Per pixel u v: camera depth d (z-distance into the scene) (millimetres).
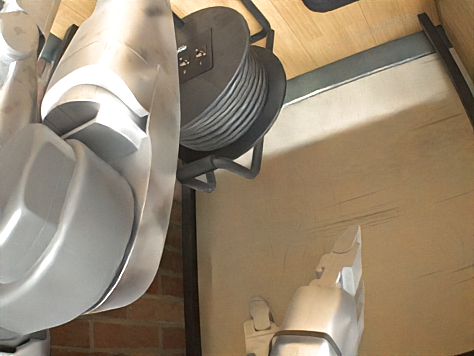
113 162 233
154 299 881
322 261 245
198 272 1000
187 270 922
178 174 648
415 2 755
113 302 181
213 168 620
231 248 968
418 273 678
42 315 157
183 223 986
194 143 733
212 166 617
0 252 126
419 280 671
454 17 624
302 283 822
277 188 955
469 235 637
